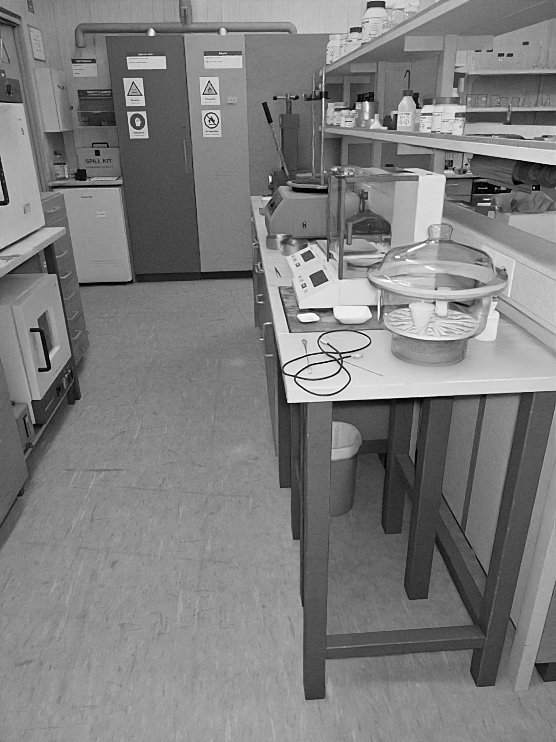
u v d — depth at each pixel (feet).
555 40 16.582
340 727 4.478
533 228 6.609
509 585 4.290
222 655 5.096
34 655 5.126
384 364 3.696
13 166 7.462
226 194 15.876
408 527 6.641
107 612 5.561
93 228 15.784
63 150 16.713
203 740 4.401
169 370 10.909
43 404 7.959
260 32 15.976
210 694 4.752
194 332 12.833
